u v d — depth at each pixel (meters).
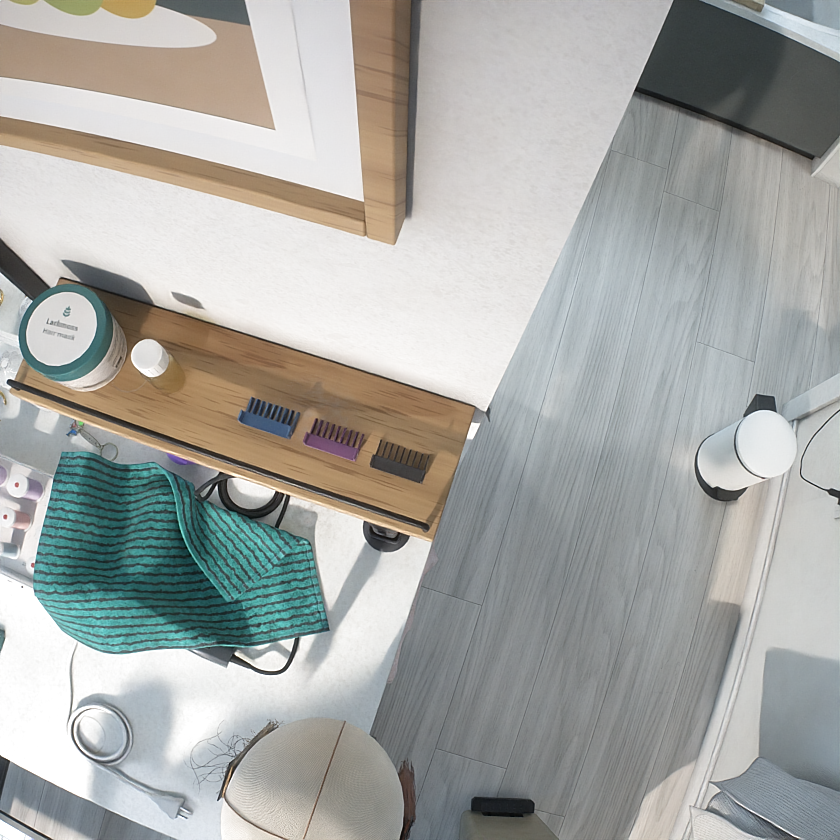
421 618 1.897
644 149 2.232
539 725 1.834
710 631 1.891
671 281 2.125
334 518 1.099
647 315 2.099
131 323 0.701
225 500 1.091
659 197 2.192
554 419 2.024
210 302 0.643
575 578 1.924
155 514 1.037
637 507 1.969
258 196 0.373
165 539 1.035
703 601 1.910
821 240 2.172
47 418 1.129
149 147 0.378
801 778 1.299
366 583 1.077
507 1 0.222
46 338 0.623
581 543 1.946
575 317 2.094
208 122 0.338
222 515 1.081
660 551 1.942
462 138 0.306
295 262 0.497
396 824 0.628
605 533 1.952
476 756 1.814
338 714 1.032
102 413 0.652
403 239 0.415
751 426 1.738
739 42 1.858
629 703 1.847
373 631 1.061
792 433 1.737
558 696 1.852
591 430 2.017
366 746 0.663
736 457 1.752
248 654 1.050
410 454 0.674
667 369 2.061
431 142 0.316
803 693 1.439
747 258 2.149
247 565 1.073
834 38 1.715
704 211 2.184
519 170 0.315
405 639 1.884
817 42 1.706
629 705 1.846
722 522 1.961
